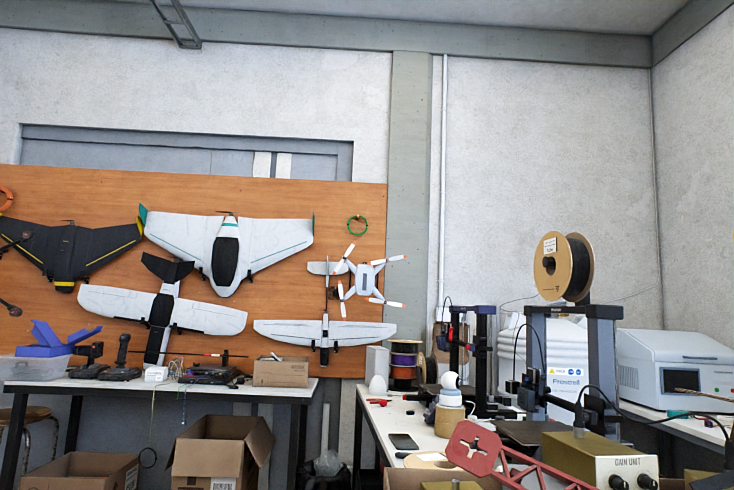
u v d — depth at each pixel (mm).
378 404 1925
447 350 1949
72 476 2359
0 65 2797
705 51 2517
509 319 2454
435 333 2576
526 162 2843
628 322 2718
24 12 2824
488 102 2893
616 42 2960
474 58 2935
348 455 2541
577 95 2926
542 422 1326
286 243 2598
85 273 2546
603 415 1032
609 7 2729
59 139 2782
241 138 2830
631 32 2957
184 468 1988
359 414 2362
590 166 2857
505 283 2723
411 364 2310
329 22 2899
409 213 2732
